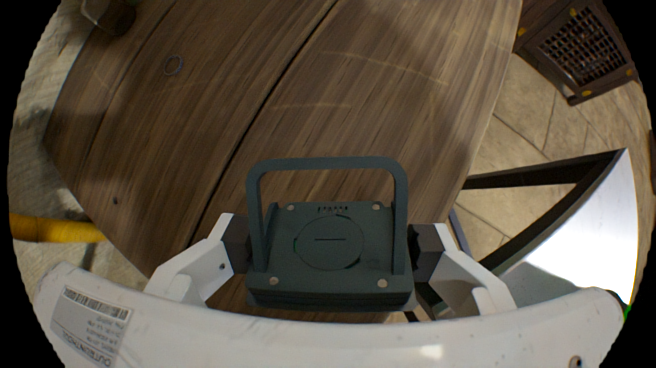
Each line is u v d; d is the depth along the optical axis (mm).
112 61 180
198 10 179
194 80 174
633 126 967
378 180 166
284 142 169
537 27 754
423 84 169
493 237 975
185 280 61
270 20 175
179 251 167
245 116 171
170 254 167
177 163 170
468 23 171
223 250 79
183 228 167
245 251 81
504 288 61
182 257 69
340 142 168
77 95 180
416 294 231
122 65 179
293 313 162
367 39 172
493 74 168
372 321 160
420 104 168
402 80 169
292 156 168
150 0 183
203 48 176
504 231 974
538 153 989
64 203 259
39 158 183
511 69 1017
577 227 161
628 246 155
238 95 172
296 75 172
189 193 169
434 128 167
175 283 60
